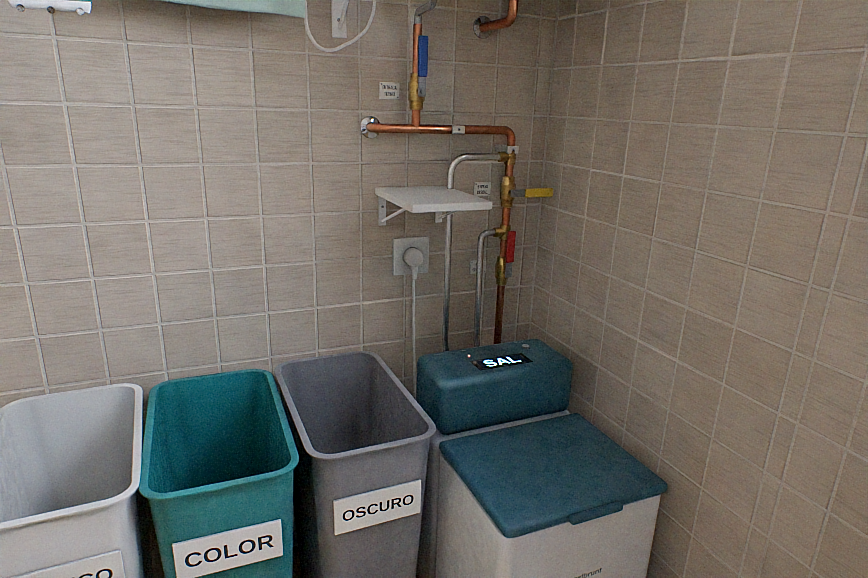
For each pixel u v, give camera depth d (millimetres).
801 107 787
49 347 1056
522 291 1438
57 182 985
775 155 828
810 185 786
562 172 1292
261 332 1205
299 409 1241
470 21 1184
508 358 1187
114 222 1039
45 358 1058
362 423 1307
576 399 1326
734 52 872
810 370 813
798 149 797
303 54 1080
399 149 1206
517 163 1325
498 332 1377
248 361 1213
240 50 1037
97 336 1082
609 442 1110
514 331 1465
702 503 1013
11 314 1016
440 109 1215
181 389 1120
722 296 934
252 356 1212
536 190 1272
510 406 1154
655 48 1012
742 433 924
